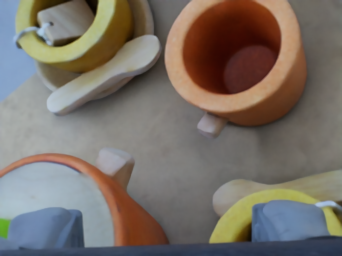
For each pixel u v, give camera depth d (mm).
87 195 246
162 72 333
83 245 136
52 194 244
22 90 364
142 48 322
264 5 277
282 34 270
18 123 359
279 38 282
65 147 343
